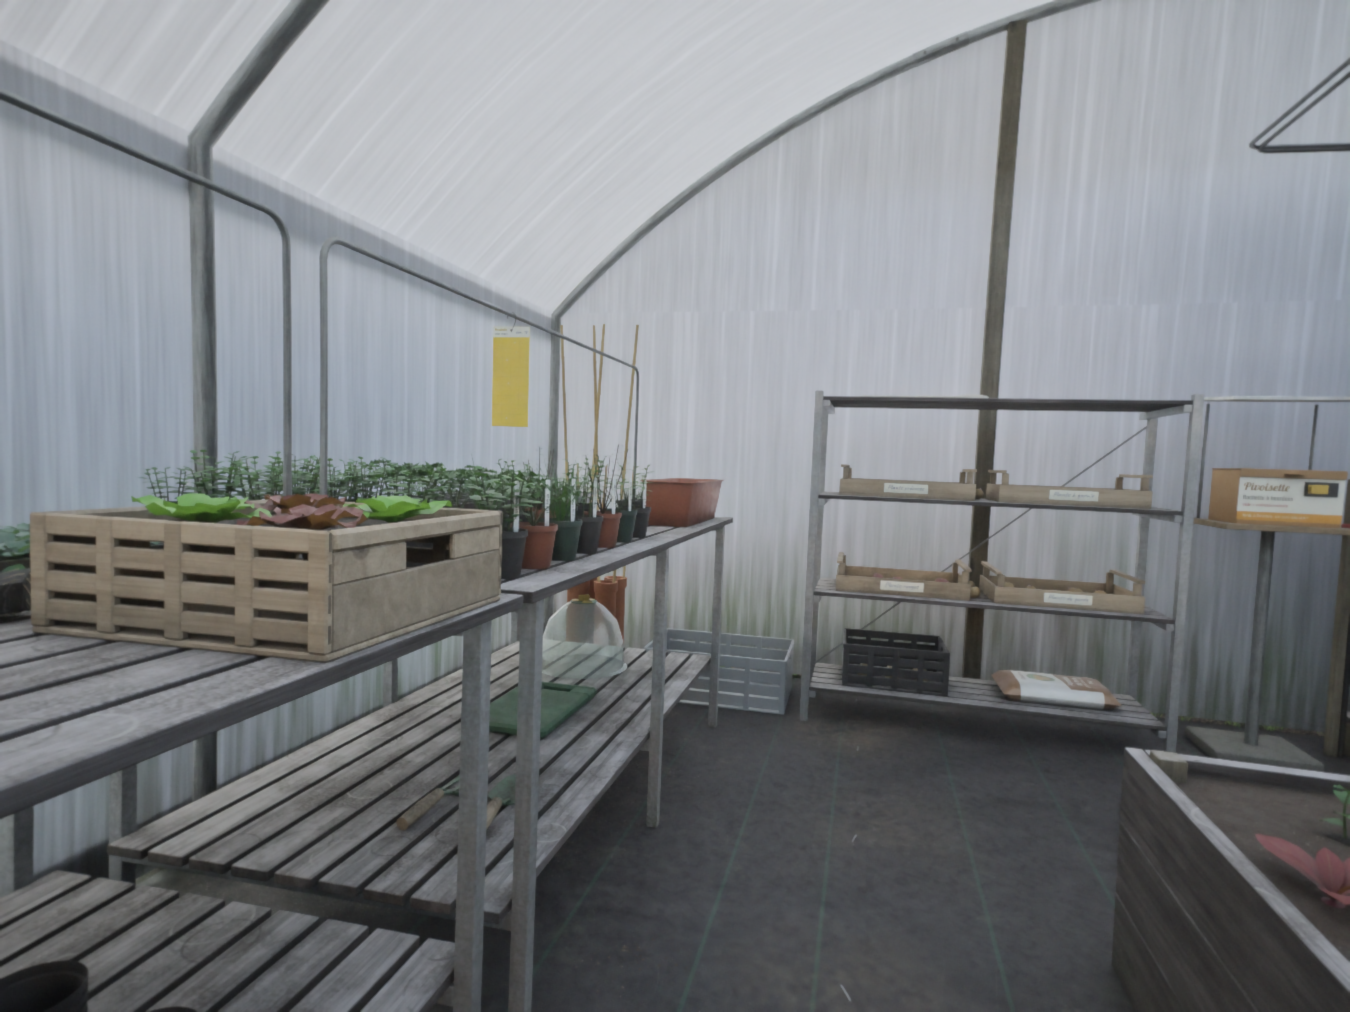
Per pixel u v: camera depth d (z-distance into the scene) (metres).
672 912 1.710
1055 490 2.791
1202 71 3.078
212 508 0.885
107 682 0.673
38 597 0.827
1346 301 3.008
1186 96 3.095
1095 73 3.165
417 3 1.889
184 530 0.780
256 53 1.710
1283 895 1.046
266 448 2.038
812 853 1.988
